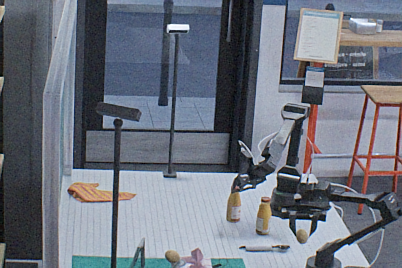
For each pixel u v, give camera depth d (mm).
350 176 5676
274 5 5737
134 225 3411
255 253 3222
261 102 5865
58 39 3005
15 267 3981
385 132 6025
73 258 3080
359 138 5606
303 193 2883
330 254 2919
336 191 2927
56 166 2399
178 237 3328
